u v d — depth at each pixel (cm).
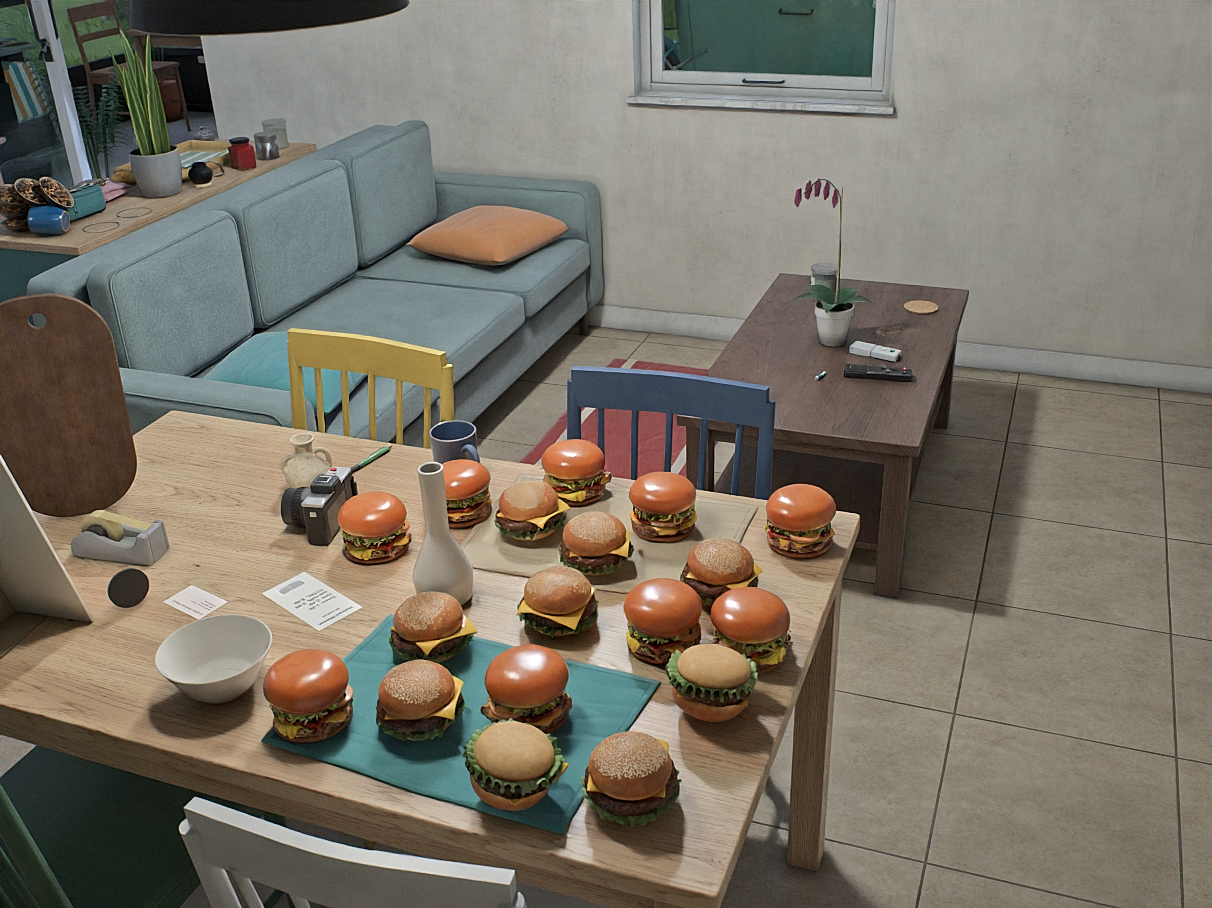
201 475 220.6
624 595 181.6
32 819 185.4
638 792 136.6
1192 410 394.0
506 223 416.4
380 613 179.8
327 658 155.9
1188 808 239.2
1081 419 391.3
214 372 316.8
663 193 443.8
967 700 271.1
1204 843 230.9
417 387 334.1
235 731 157.3
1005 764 252.5
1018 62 380.5
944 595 307.4
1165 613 296.8
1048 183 393.7
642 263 459.7
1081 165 387.5
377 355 242.2
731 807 142.0
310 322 373.1
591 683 162.9
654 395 223.3
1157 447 372.6
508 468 218.5
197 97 879.9
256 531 202.2
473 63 447.6
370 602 182.5
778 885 226.5
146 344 316.5
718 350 452.6
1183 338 400.2
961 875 226.7
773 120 417.0
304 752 152.8
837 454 296.5
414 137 431.2
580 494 203.3
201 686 156.0
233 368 315.4
